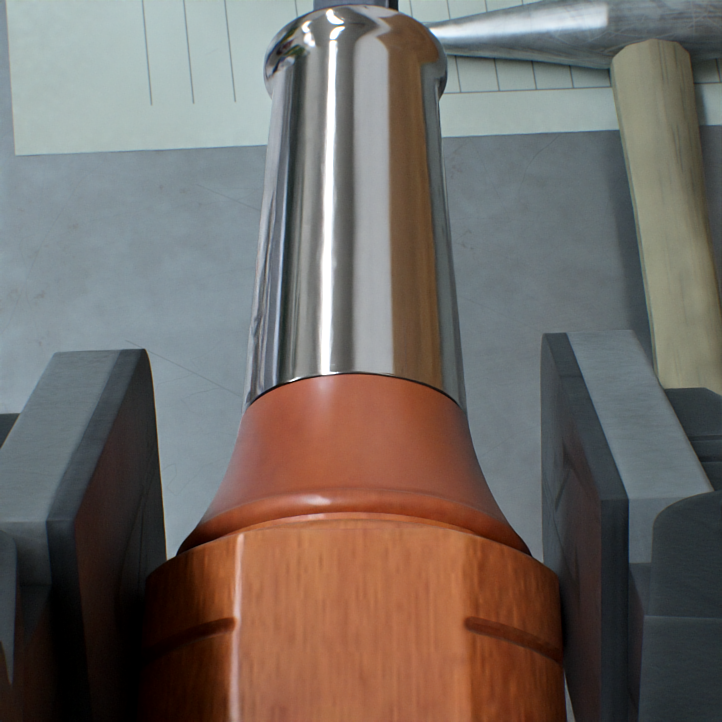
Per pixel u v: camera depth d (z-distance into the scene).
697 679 0.068
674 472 0.105
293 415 0.132
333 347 0.135
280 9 0.488
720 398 0.129
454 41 0.482
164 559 0.141
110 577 0.114
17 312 0.450
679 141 0.469
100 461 0.112
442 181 0.150
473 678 0.115
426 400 0.134
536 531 0.450
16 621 0.089
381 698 0.115
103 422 0.118
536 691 0.119
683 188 0.465
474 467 0.134
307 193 0.144
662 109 0.472
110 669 0.113
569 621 0.123
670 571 0.089
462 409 0.138
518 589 0.121
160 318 0.454
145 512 0.132
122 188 0.465
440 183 0.149
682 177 0.466
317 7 0.164
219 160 0.471
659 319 0.457
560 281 0.474
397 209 0.143
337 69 0.150
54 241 0.457
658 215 0.463
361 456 0.127
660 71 0.475
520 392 0.462
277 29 0.486
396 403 0.132
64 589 0.103
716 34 0.479
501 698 0.116
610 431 0.112
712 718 0.065
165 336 0.453
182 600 0.121
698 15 0.477
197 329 0.455
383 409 0.131
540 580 0.124
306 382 0.134
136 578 0.126
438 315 0.140
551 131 0.488
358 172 0.144
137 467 0.128
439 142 0.152
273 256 0.143
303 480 0.126
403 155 0.146
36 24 0.476
